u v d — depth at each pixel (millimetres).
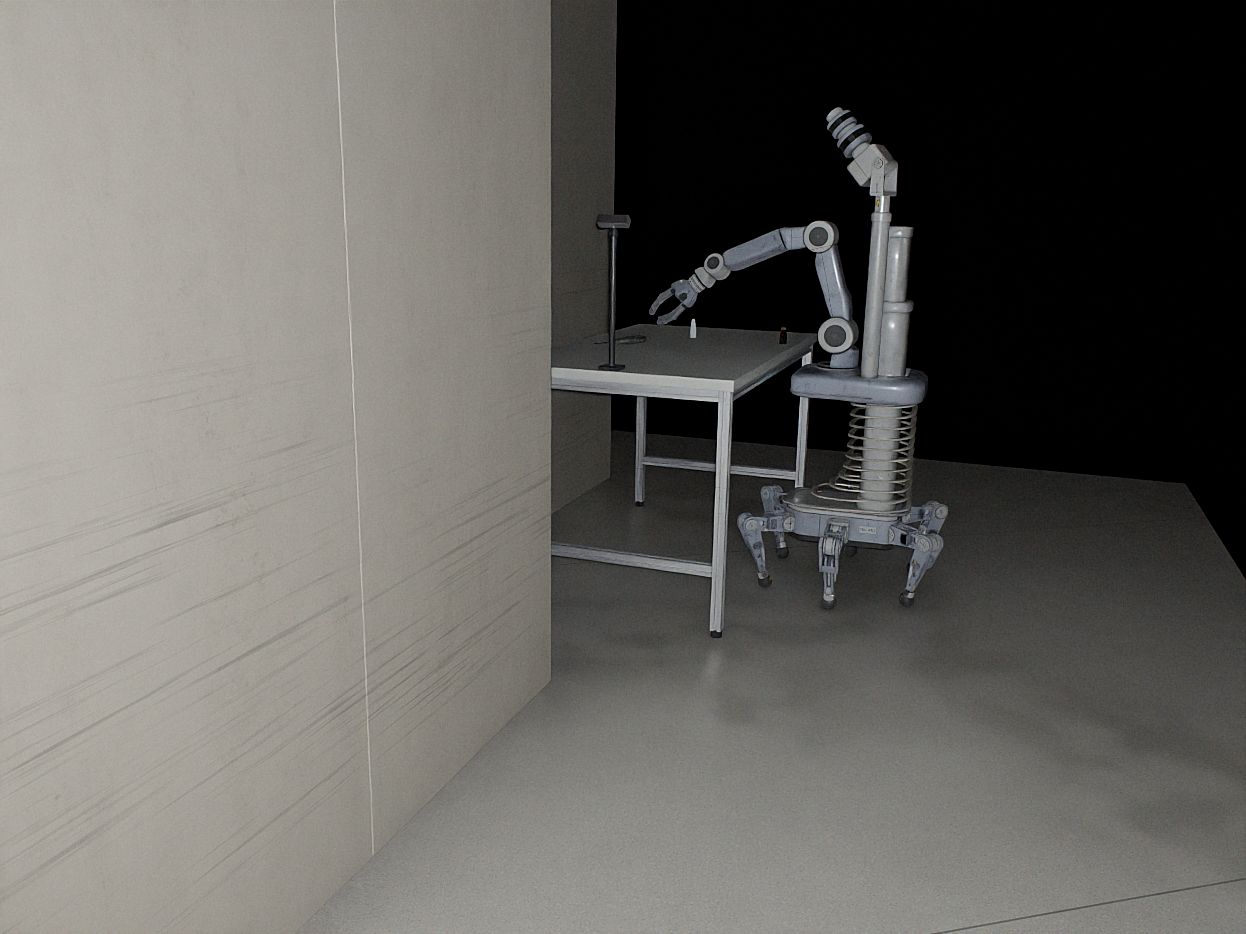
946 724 2513
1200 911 1860
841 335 3244
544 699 2601
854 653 2908
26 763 1223
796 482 4059
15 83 1126
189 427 1410
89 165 1222
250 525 1546
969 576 3551
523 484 2430
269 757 1644
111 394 1283
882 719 2531
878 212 3019
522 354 2356
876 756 2358
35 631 1216
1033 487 4743
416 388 1944
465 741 2280
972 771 2304
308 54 1566
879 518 3242
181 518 1413
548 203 2407
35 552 1205
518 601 2469
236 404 1492
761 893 1877
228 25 1408
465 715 2268
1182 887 1924
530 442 2443
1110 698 2669
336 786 1828
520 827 2062
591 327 4398
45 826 1258
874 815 2127
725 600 3288
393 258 1830
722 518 2906
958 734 2466
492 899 1848
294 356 1602
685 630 3046
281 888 1709
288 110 1536
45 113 1162
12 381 1155
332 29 1614
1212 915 1850
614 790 2199
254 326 1511
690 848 2005
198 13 1357
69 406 1228
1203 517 4314
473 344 2135
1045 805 2178
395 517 1920
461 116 2002
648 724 2484
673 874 1926
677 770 2282
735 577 3497
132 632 1353
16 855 1224
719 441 2860
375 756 1938
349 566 1796
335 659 1785
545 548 2589
